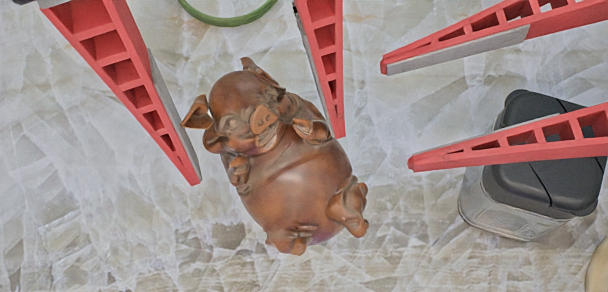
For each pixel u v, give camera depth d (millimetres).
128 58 331
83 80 573
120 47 314
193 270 545
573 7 365
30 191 556
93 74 574
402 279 544
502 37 372
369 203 555
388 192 557
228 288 542
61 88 572
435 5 588
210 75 575
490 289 543
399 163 562
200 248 548
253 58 578
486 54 580
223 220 552
